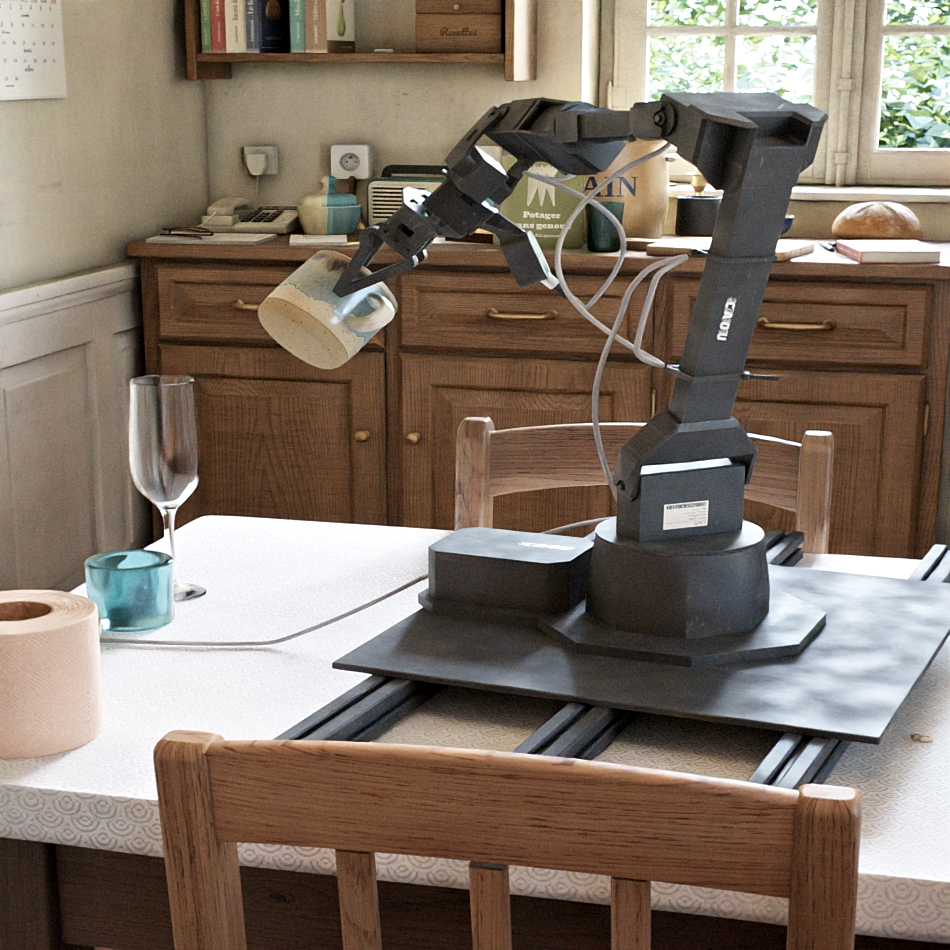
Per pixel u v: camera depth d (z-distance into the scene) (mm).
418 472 3496
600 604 1383
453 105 3794
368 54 3619
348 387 3494
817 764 1152
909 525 3294
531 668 1301
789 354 3264
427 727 1283
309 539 1786
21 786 1174
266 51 3707
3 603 1268
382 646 1350
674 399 1337
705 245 3293
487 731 1275
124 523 3657
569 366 3369
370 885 1024
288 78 3864
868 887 1051
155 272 3523
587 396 3385
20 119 3168
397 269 1543
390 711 1276
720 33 3779
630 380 3348
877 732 1178
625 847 970
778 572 1547
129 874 1244
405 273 3400
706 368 1311
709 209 3463
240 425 3562
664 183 3533
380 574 1665
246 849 1142
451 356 3427
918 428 3247
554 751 1159
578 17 3685
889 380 3234
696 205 3461
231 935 1080
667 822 961
